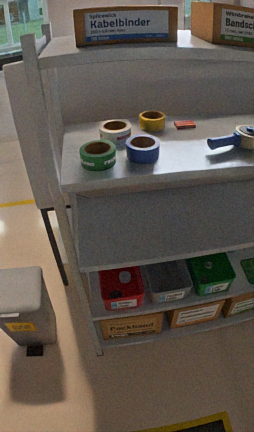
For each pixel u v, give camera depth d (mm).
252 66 1188
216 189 1378
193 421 1303
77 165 877
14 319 1426
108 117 1278
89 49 589
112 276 1503
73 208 1364
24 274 1530
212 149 893
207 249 1097
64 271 1977
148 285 1416
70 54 573
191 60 1146
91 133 1041
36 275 1527
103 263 1071
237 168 849
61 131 1098
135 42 641
